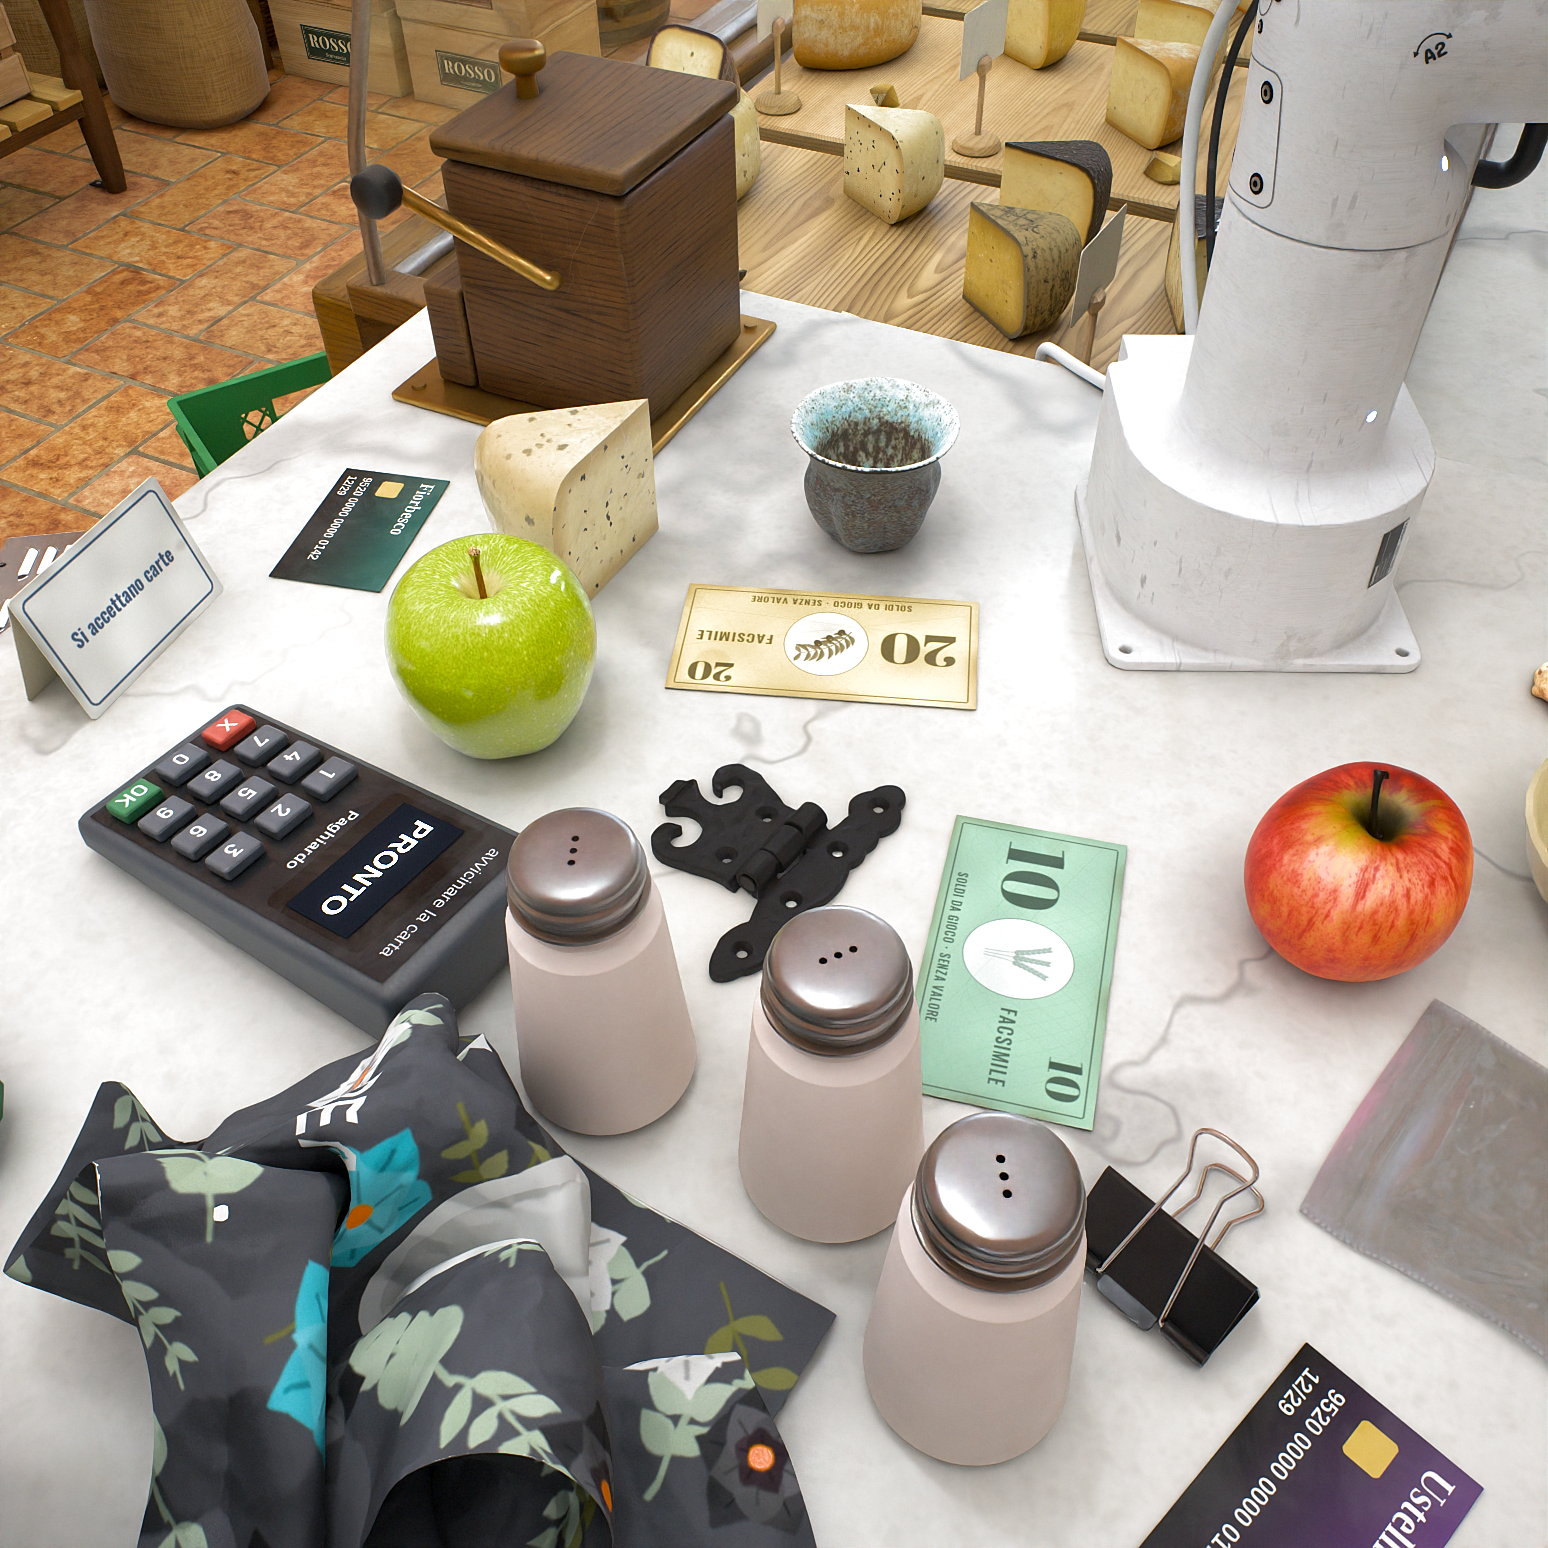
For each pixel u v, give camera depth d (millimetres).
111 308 2677
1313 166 486
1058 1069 479
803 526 684
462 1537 355
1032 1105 470
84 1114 474
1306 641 599
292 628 638
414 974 463
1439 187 491
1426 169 484
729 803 557
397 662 537
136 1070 485
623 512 648
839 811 560
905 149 1039
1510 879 532
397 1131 372
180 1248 343
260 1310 341
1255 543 566
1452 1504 386
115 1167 343
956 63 1296
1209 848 544
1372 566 581
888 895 531
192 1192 346
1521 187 978
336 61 3328
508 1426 307
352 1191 369
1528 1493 388
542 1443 305
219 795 533
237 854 503
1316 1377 409
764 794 560
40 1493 394
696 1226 444
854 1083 383
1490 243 925
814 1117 393
